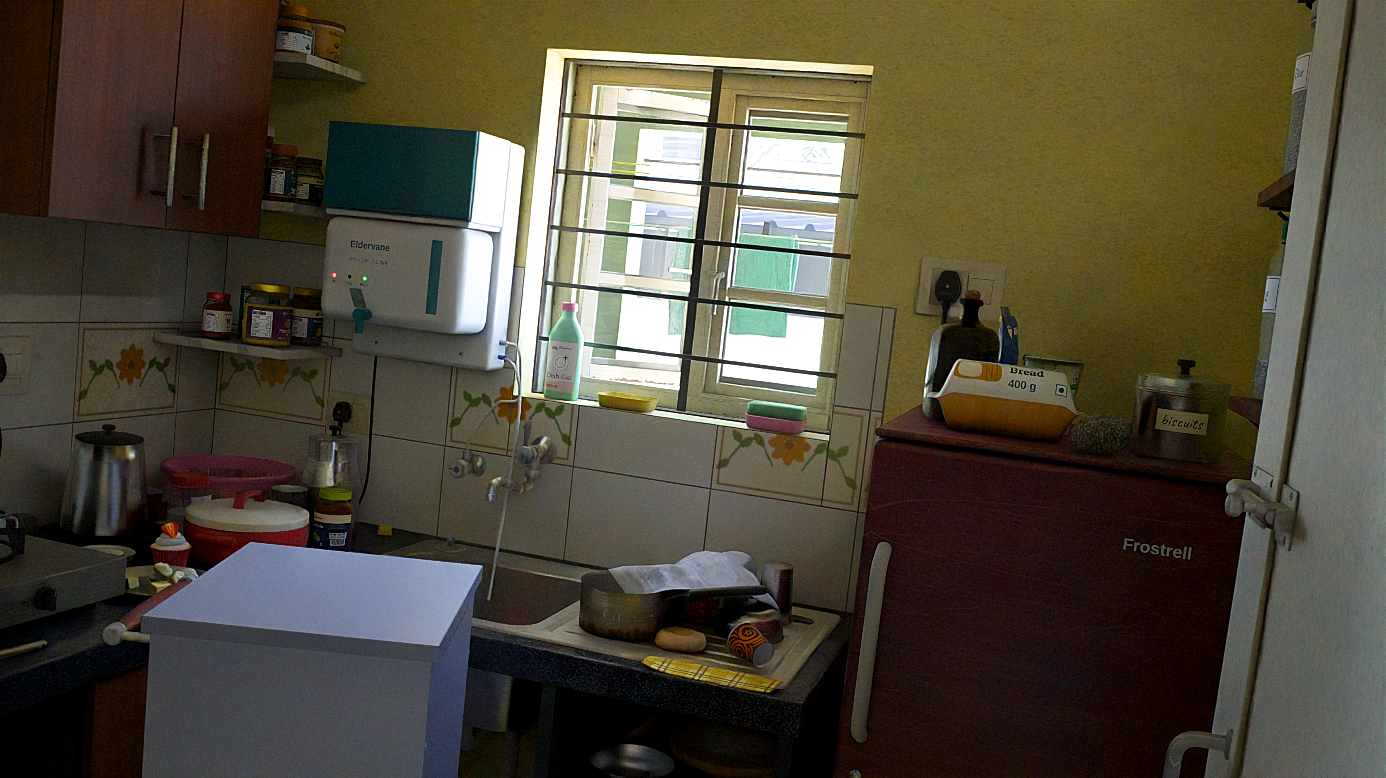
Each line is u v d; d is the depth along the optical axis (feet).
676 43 7.995
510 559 8.240
